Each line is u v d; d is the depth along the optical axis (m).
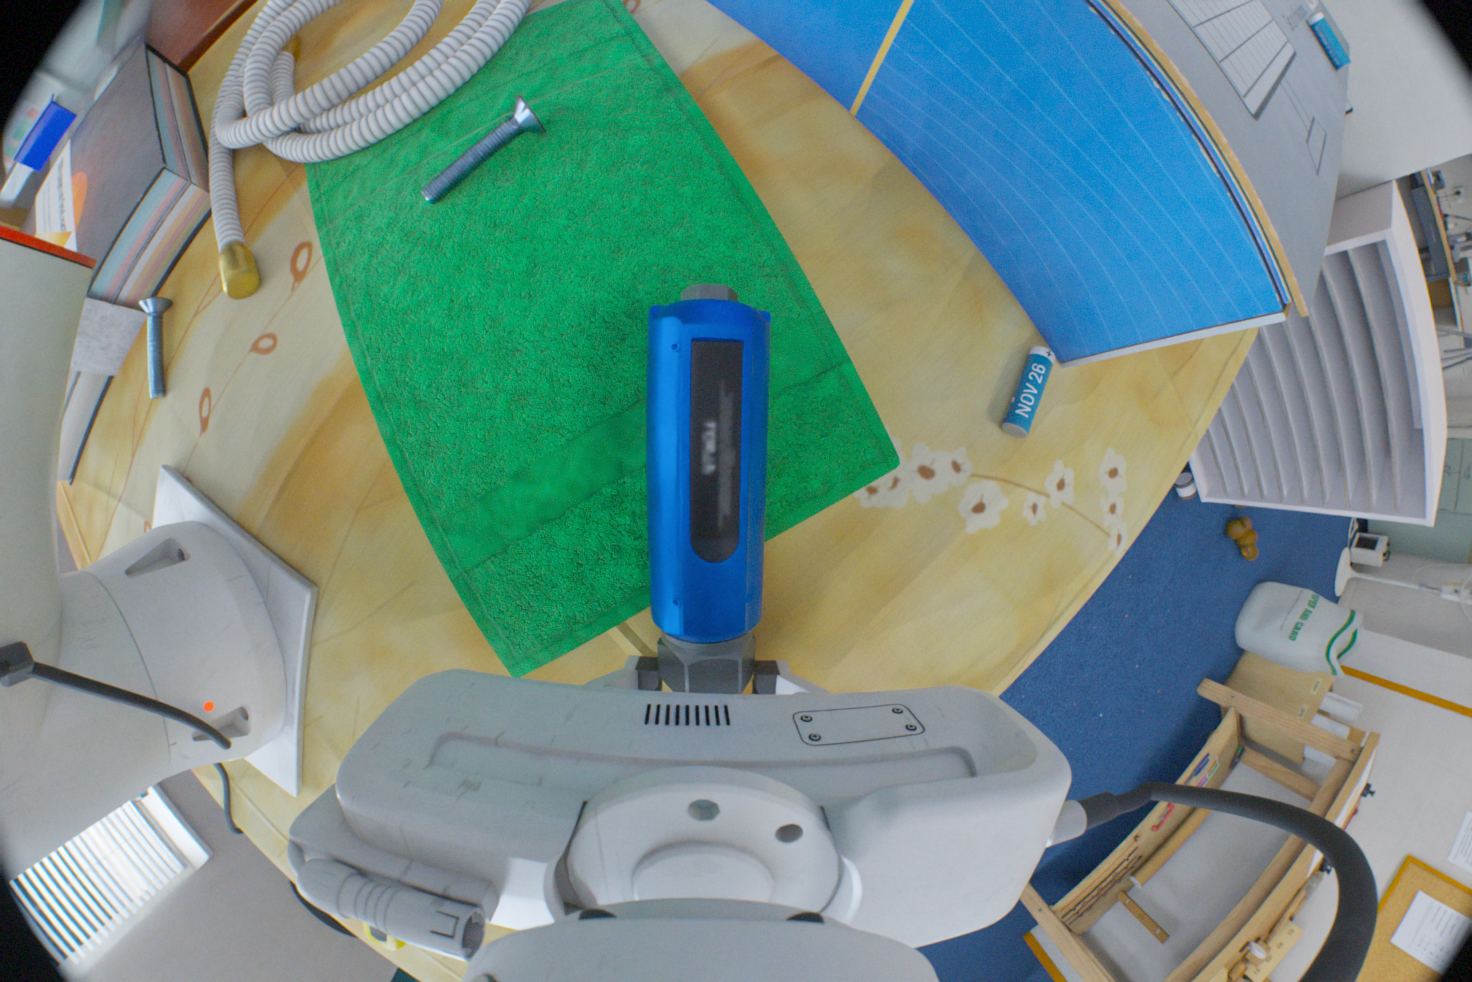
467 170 0.151
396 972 0.670
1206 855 0.975
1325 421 0.587
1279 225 0.070
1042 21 0.080
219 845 0.500
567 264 0.171
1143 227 0.112
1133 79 0.075
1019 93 0.110
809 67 0.170
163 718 0.087
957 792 0.075
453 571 0.176
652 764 0.101
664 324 0.132
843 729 0.118
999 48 0.100
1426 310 0.281
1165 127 0.078
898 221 0.190
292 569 0.163
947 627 0.210
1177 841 1.022
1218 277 0.098
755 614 0.158
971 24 0.098
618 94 0.164
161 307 0.125
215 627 0.123
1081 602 0.220
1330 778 0.582
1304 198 0.073
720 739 0.111
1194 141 0.074
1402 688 0.647
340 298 0.155
